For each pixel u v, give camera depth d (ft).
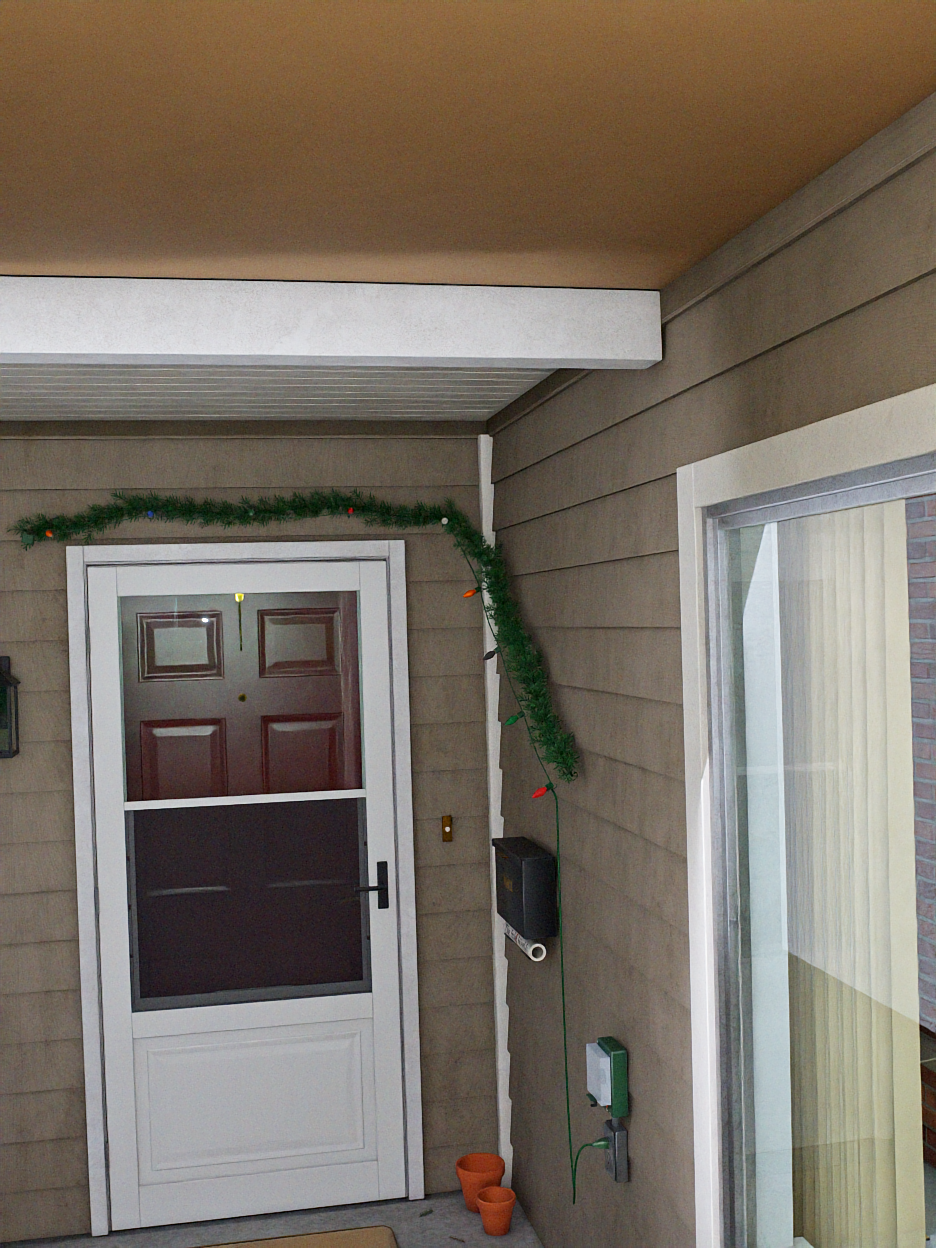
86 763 12.593
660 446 8.530
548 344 8.232
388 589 13.312
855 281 5.926
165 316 7.737
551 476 11.211
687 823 8.137
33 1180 12.581
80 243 6.963
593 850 10.284
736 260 7.199
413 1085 13.264
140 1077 12.730
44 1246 12.406
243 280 7.852
